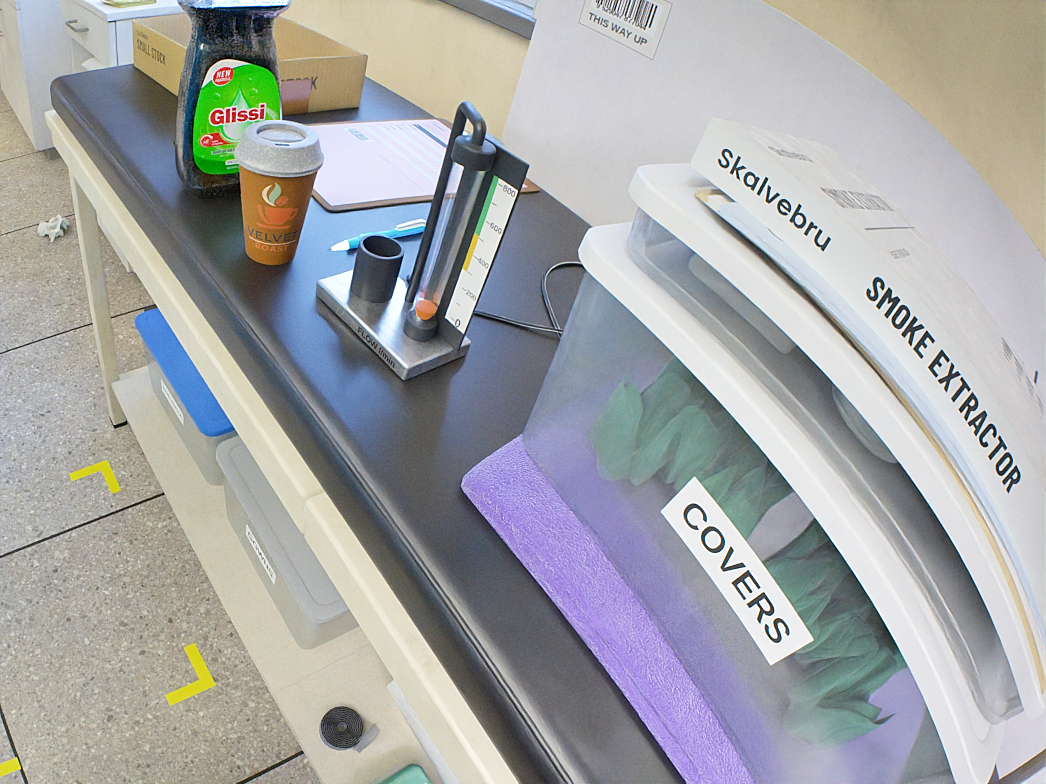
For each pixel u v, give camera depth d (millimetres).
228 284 534
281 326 504
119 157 679
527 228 643
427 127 784
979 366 132
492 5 738
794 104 397
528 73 691
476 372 490
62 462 1469
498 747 361
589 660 350
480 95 885
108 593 1283
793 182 190
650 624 350
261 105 549
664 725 316
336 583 513
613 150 637
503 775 370
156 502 1422
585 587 364
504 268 586
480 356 502
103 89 814
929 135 261
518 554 387
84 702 1144
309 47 837
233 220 596
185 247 572
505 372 493
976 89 185
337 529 474
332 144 717
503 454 427
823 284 191
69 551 1333
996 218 220
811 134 397
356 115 794
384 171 682
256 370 509
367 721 997
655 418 371
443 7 850
